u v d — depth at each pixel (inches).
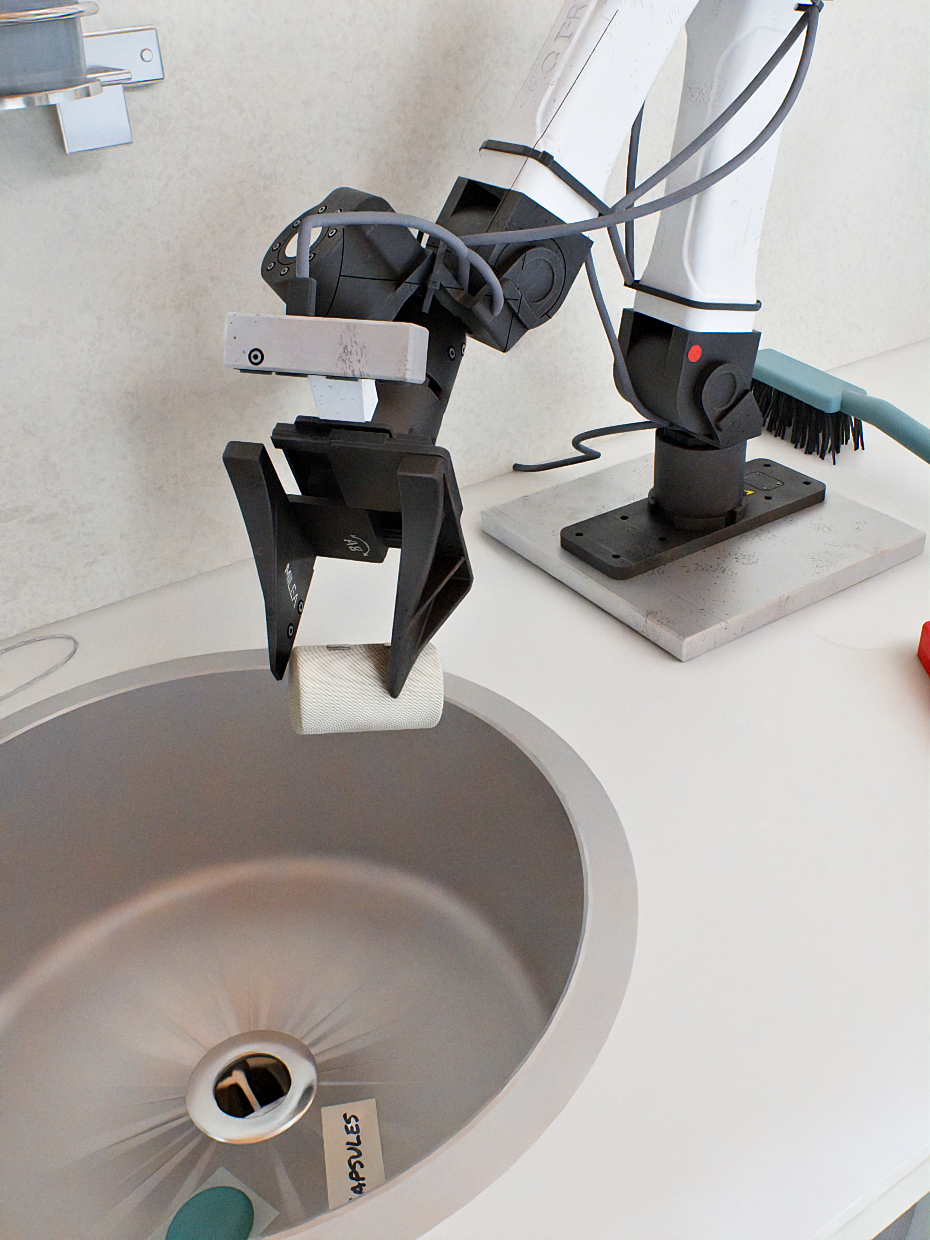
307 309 19.95
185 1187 22.64
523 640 28.16
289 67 27.41
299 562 23.64
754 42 24.40
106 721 27.20
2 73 24.06
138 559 30.86
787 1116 16.61
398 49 28.70
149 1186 22.69
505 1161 16.24
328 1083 24.62
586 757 24.12
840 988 18.55
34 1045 25.85
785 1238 15.02
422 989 26.71
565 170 23.06
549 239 23.67
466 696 26.19
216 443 30.68
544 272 23.68
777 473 33.07
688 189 21.63
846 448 36.89
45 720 26.28
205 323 29.06
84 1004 26.82
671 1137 16.45
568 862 22.82
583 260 24.34
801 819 22.09
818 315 41.66
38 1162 23.25
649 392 28.41
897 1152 15.98
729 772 23.43
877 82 38.31
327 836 29.91
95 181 26.10
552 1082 17.33
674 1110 16.83
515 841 25.76
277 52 27.09
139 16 25.07
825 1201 15.43
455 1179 16.03
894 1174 15.82
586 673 26.78
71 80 22.83
